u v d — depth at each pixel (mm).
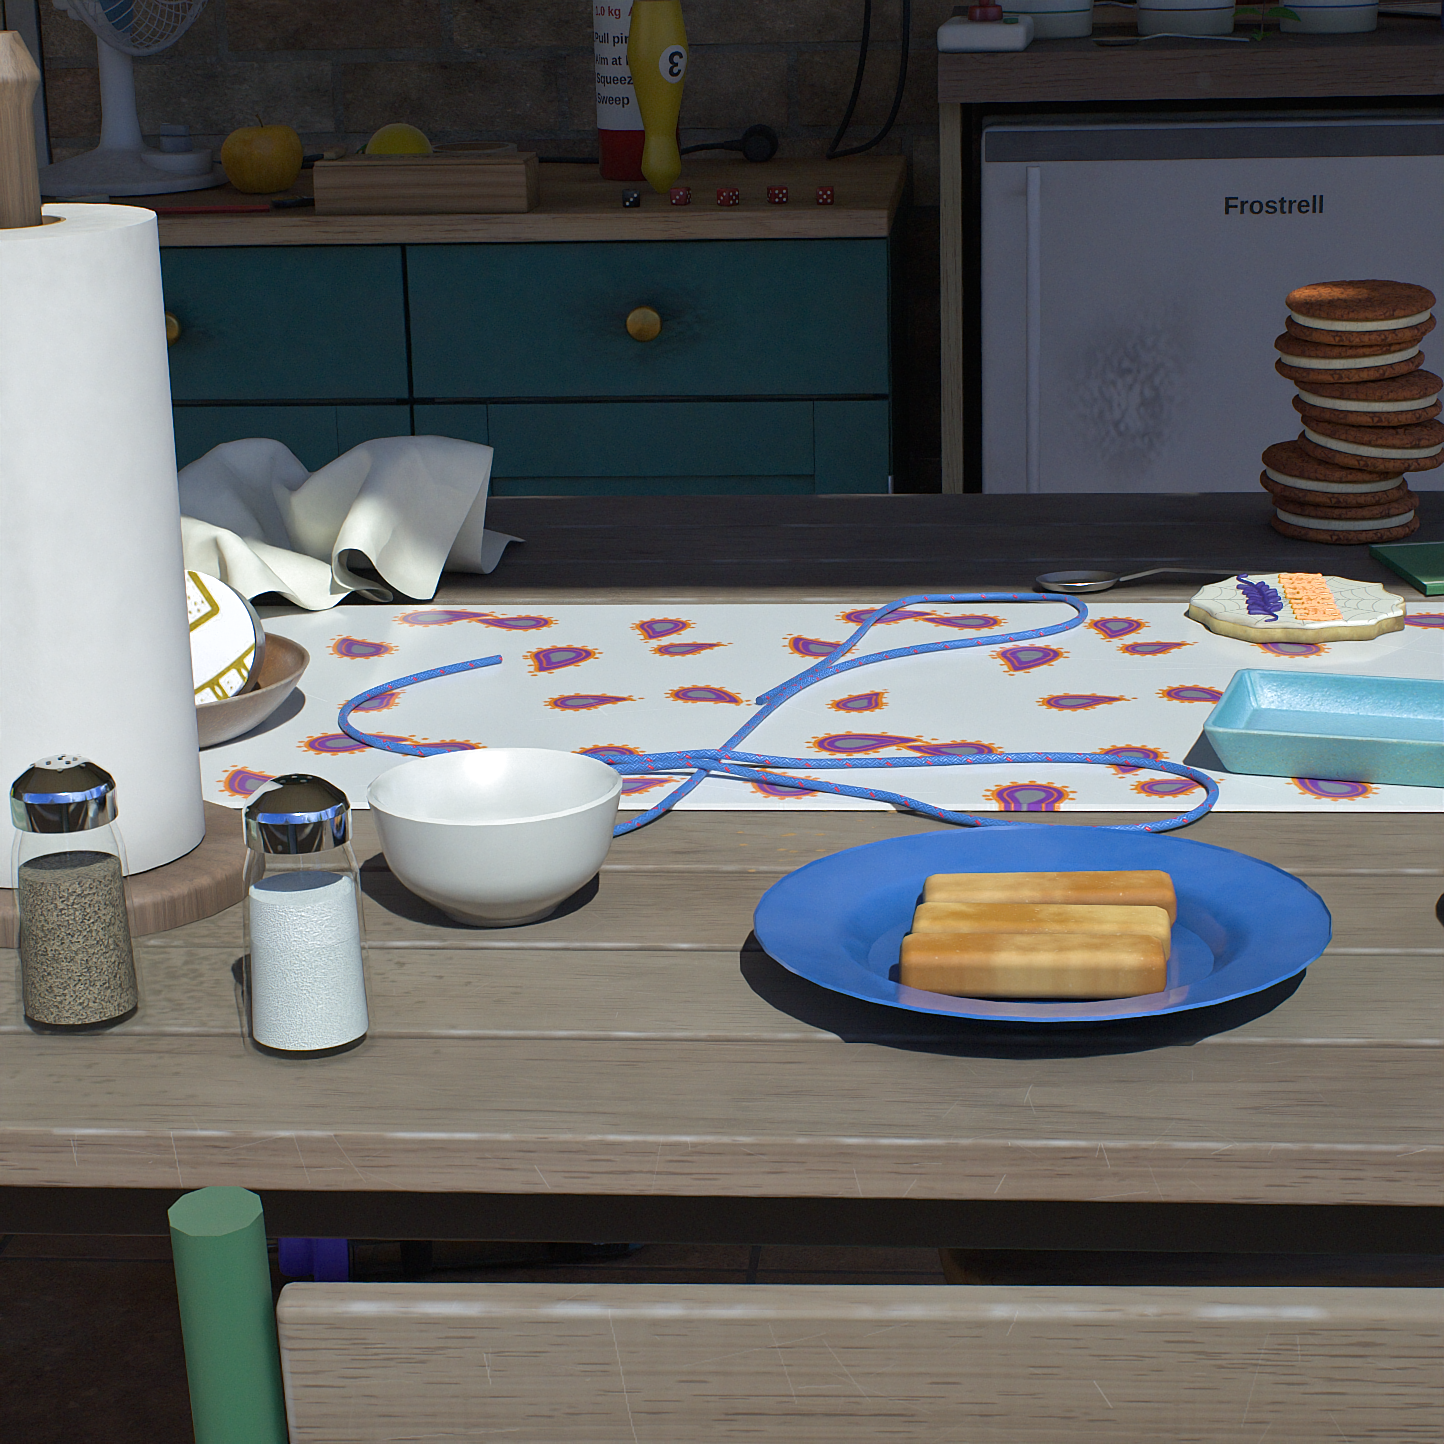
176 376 3056
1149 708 1361
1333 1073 984
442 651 1481
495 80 3407
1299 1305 730
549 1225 1031
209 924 1141
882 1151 946
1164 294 2804
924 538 1699
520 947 1115
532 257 2995
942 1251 1566
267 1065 1012
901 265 3245
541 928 1128
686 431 3028
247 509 1602
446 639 1502
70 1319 2500
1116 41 2760
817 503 1788
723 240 2976
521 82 3405
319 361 3040
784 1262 2566
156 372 1125
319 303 3025
